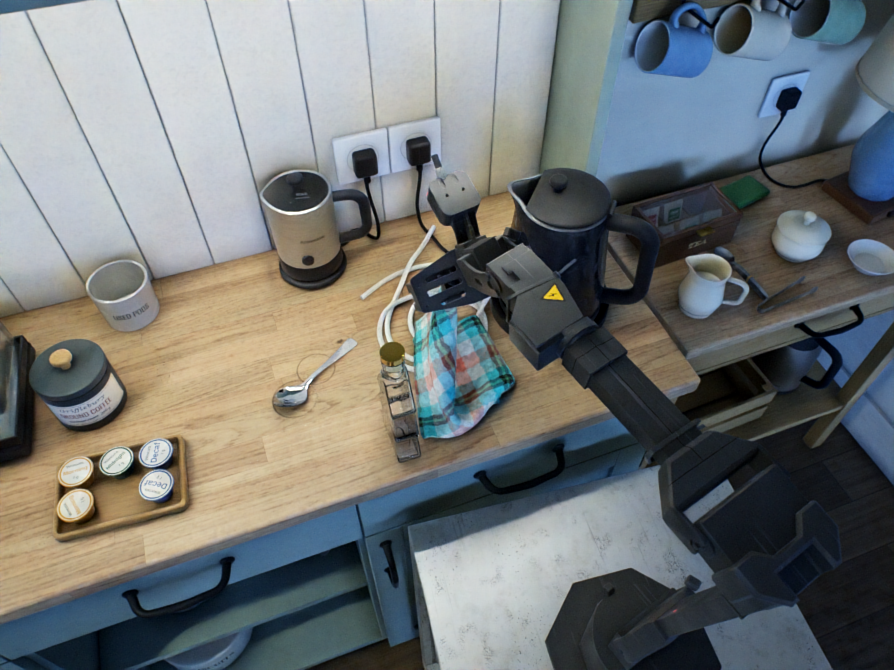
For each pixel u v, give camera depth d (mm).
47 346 1049
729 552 532
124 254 1075
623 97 1234
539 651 907
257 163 1038
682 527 553
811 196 1437
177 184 1017
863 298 1276
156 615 918
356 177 1110
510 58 1057
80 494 868
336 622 1563
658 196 1438
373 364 1028
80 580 833
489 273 693
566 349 638
